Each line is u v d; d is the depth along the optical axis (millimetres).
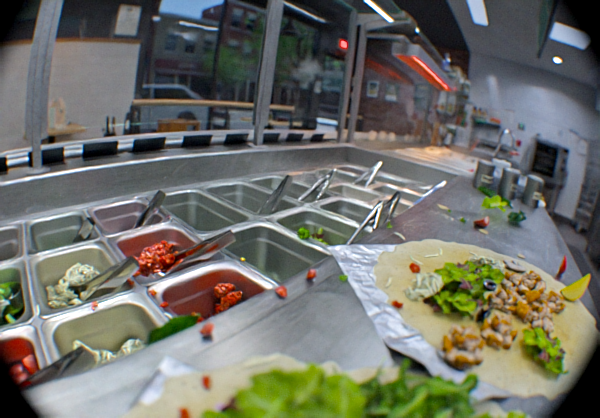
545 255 402
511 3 2130
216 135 1146
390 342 212
